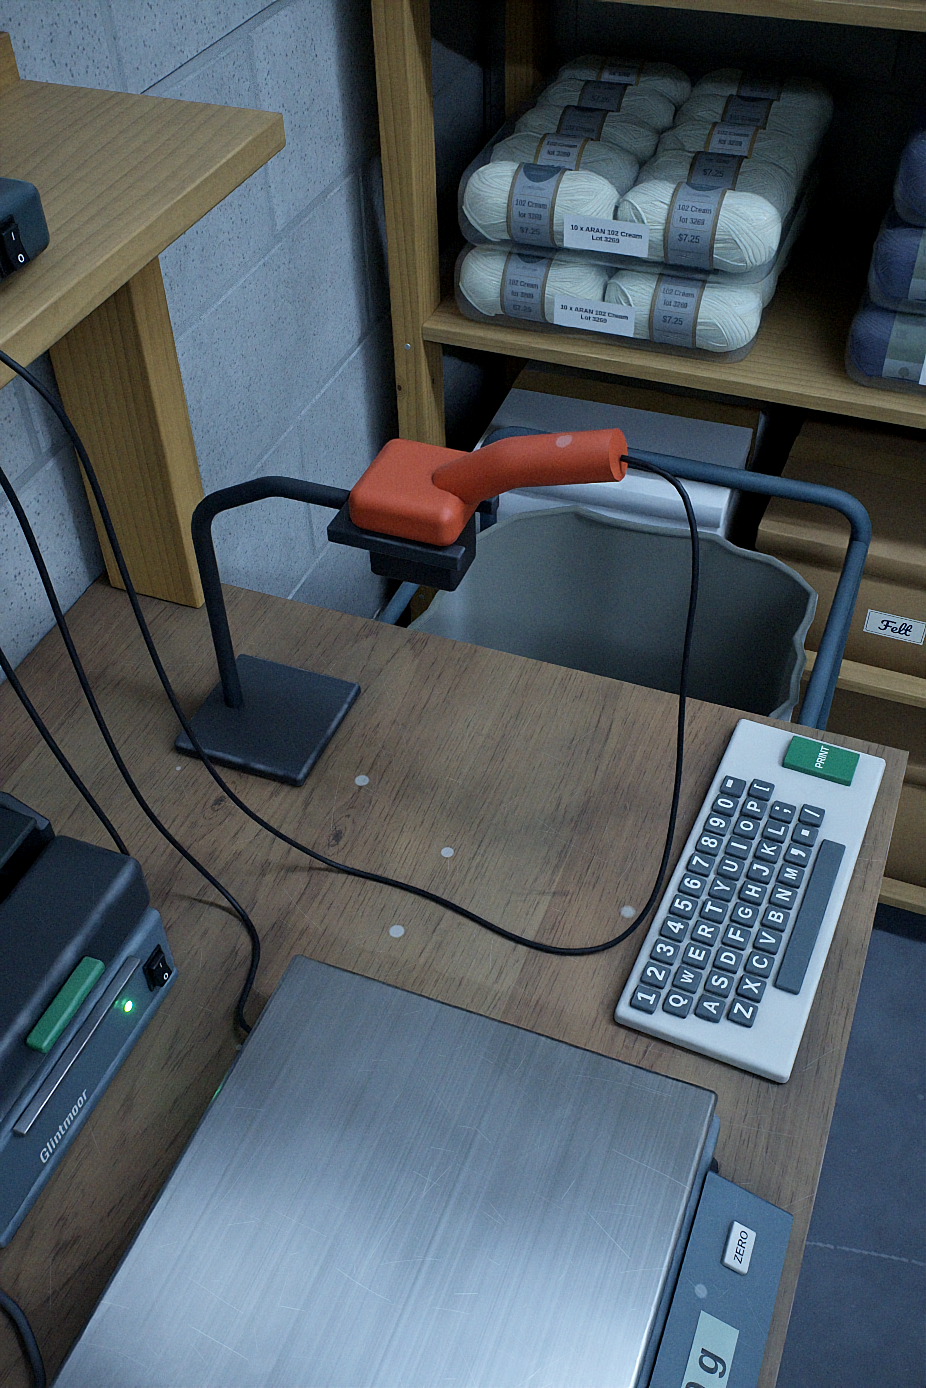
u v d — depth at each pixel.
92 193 0.773
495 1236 0.703
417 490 0.810
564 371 1.794
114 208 0.758
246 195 1.274
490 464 0.785
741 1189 0.740
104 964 0.782
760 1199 0.740
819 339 1.486
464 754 1.021
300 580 1.612
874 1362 1.526
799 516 1.600
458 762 1.015
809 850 0.923
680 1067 0.826
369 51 1.441
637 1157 0.733
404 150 1.396
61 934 0.755
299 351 1.457
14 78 0.905
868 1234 1.632
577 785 0.995
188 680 1.089
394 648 1.110
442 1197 0.719
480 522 1.623
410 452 0.839
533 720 1.045
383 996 0.811
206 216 1.217
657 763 1.009
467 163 1.787
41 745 1.041
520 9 1.632
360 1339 0.668
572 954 0.886
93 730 1.051
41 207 0.696
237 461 1.385
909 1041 1.819
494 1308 0.677
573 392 1.755
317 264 1.448
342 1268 0.694
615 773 1.003
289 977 0.822
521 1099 0.759
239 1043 0.847
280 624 1.136
